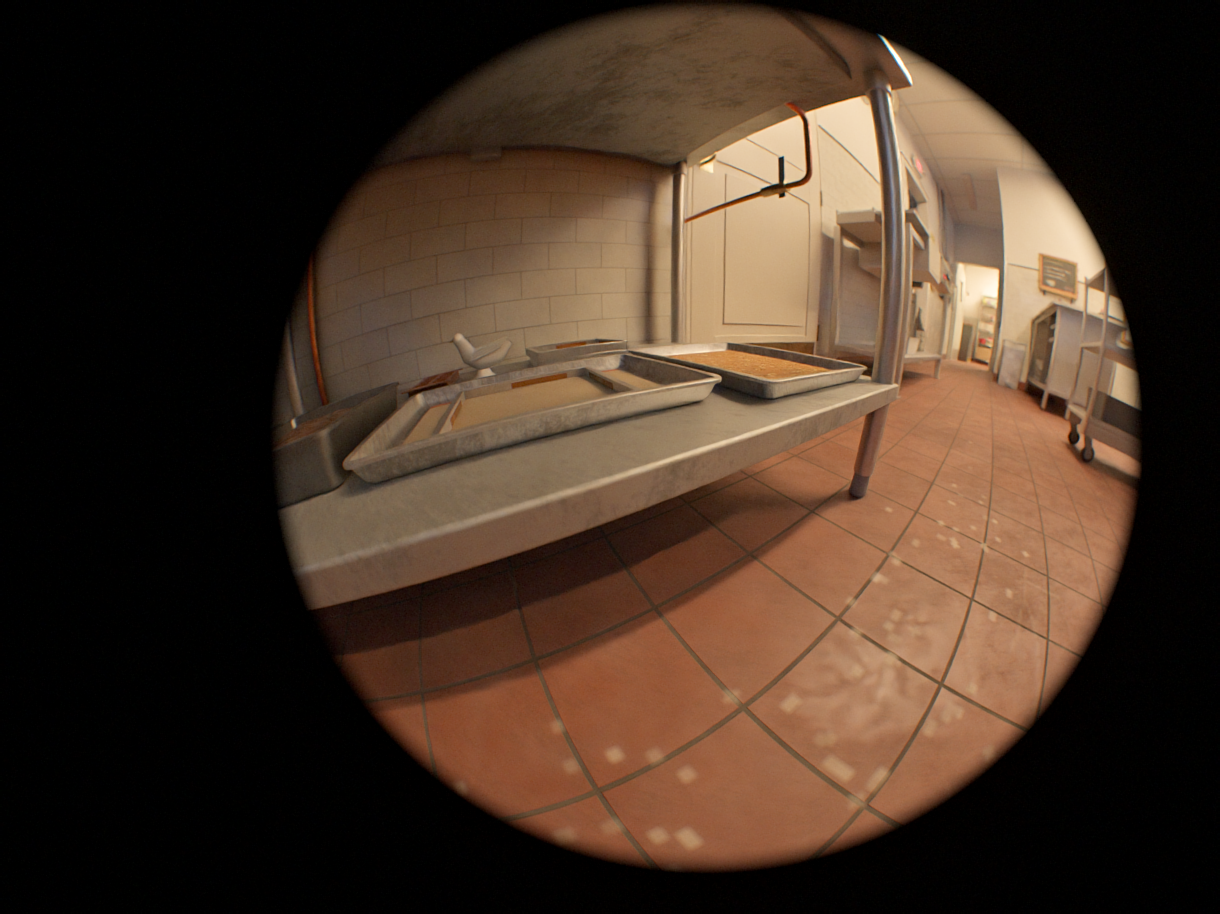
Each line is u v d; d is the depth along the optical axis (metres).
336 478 0.103
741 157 0.814
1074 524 0.306
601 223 0.662
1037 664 0.127
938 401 1.242
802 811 0.092
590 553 0.377
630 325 0.836
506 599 0.280
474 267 0.505
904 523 0.427
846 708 0.178
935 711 0.145
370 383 0.407
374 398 0.167
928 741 0.119
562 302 0.688
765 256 1.061
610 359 0.439
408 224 0.340
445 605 0.243
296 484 0.071
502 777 0.092
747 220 0.947
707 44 0.176
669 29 0.139
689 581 0.343
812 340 1.426
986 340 5.249
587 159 0.548
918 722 0.141
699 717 0.185
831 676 0.214
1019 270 1.792
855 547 0.388
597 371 0.355
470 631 0.223
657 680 0.219
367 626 0.158
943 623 0.239
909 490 0.519
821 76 0.221
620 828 0.078
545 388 0.329
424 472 0.145
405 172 0.261
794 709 0.187
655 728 0.172
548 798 0.089
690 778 0.129
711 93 0.308
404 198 0.298
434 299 0.467
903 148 1.593
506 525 0.124
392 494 0.116
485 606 0.262
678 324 0.850
